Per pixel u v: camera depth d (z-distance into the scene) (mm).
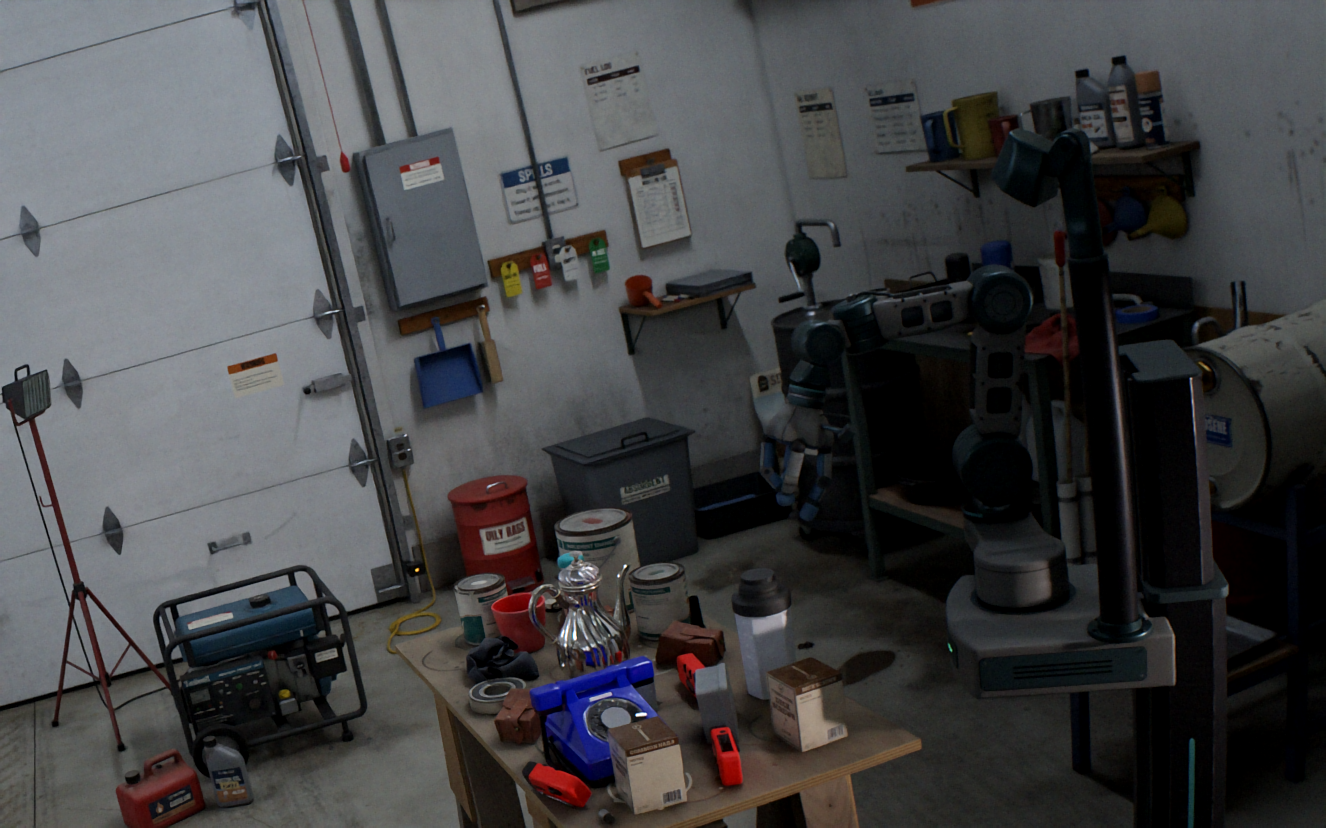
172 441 5121
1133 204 3100
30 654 5293
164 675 5215
